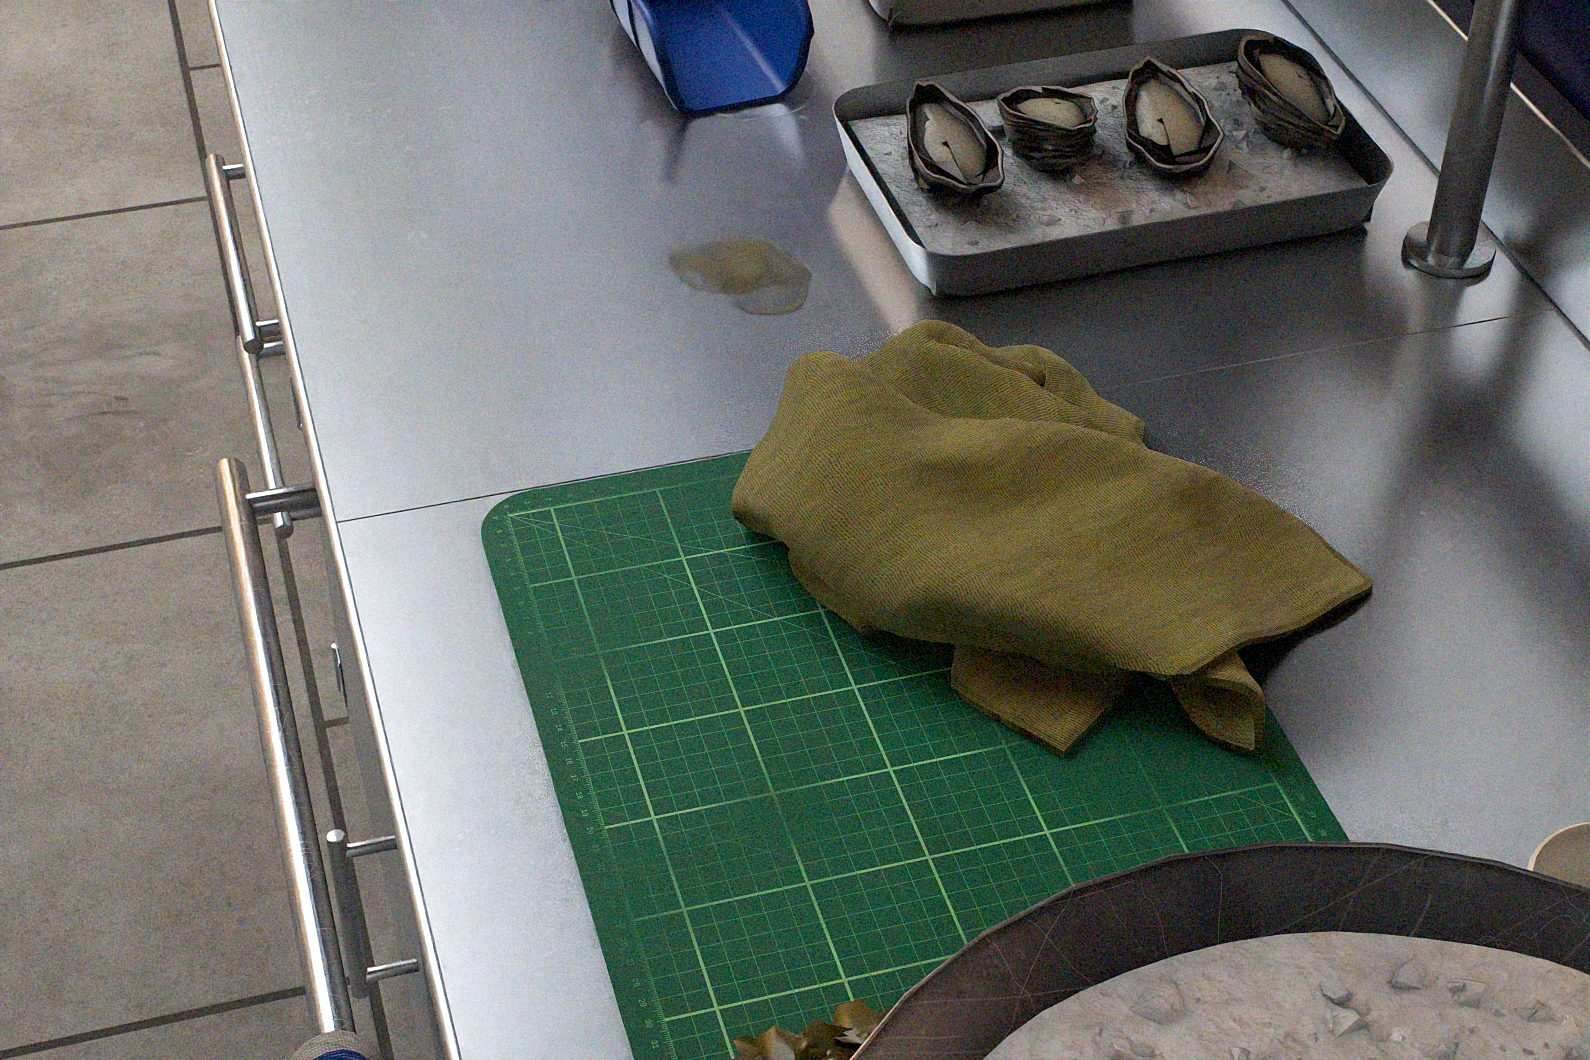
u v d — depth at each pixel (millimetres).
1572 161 1249
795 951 962
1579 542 1150
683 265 1311
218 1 1519
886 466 1088
